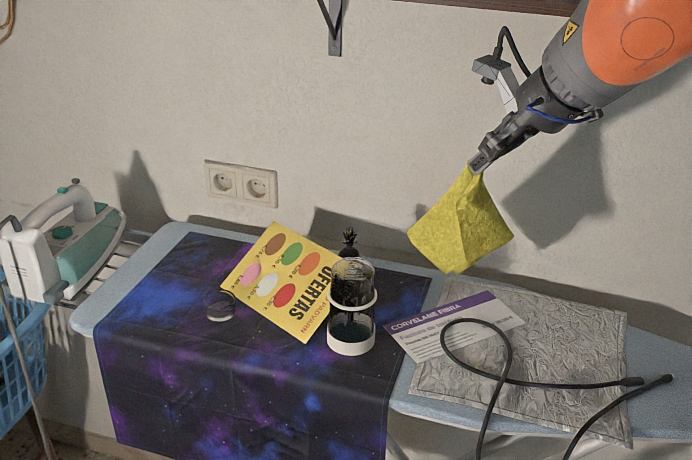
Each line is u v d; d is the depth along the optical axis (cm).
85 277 116.5
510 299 115.7
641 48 68.4
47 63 133.3
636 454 138.8
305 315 107.7
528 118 81.5
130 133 135.9
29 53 133.3
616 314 112.9
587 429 91.7
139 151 137.5
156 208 143.8
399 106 116.0
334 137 122.7
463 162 117.7
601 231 116.5
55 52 131.4
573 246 119.5
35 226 108.8
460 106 112.8
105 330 106.8
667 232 113.1
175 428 112.3
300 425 102.8
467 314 111.8
